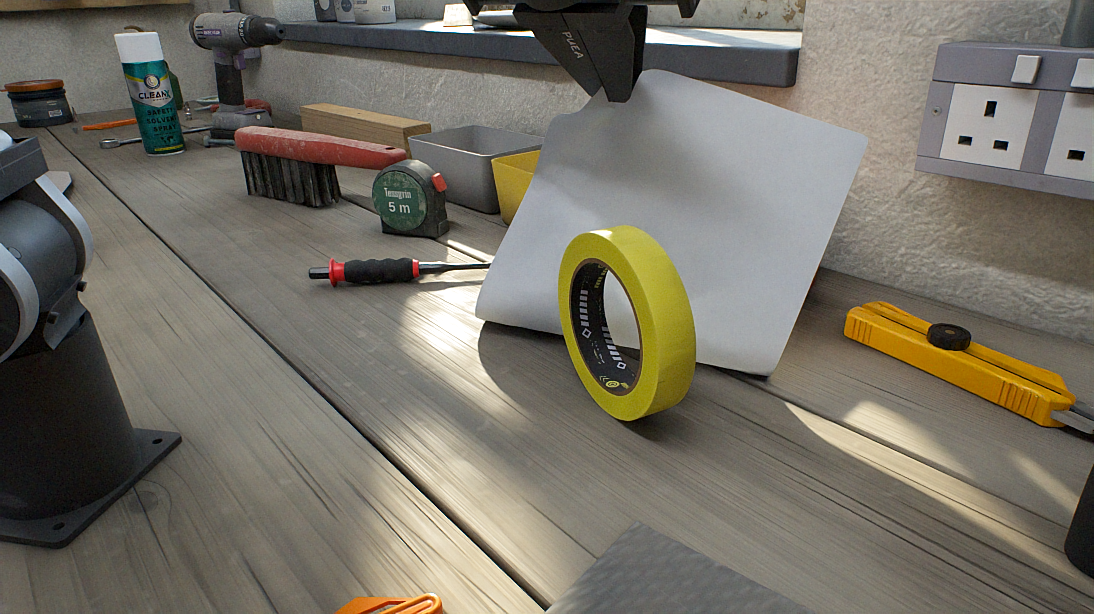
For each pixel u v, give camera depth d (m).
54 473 0.334
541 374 0.462
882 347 0.472
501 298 0.496
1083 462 0.363
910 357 0.456
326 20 1.326
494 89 0.920
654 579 0.298
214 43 1.175
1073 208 0.465
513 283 0.493
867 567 0.303
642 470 0.368
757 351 0.432
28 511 0.337
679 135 0.463
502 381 0.455
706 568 0.303
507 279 0.496
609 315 0.465
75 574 0.312
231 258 0.681
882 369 0.455
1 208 0.318
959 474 0.359
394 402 0.436
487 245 0.694
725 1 0.842
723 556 0.312
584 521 0.334
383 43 1.080
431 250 0.685
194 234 0.753
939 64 0.463
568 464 0.374
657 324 0.349
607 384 0.414
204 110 1.562
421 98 1.070
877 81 0.539
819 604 0.286
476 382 0.455
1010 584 0.292
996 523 0.325
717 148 0.455
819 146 0.440
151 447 0.392
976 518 0.328
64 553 0.324
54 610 0.294
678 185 0.464
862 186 0.573
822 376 0.449
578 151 0.498
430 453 0.387
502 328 0.525
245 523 0.340
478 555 0.316
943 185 0.524
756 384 0.445
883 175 0.557
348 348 0.503
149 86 1.082
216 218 0.804
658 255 0.365
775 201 0.445
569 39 0.420
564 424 0.409
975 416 0.404
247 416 0.426
